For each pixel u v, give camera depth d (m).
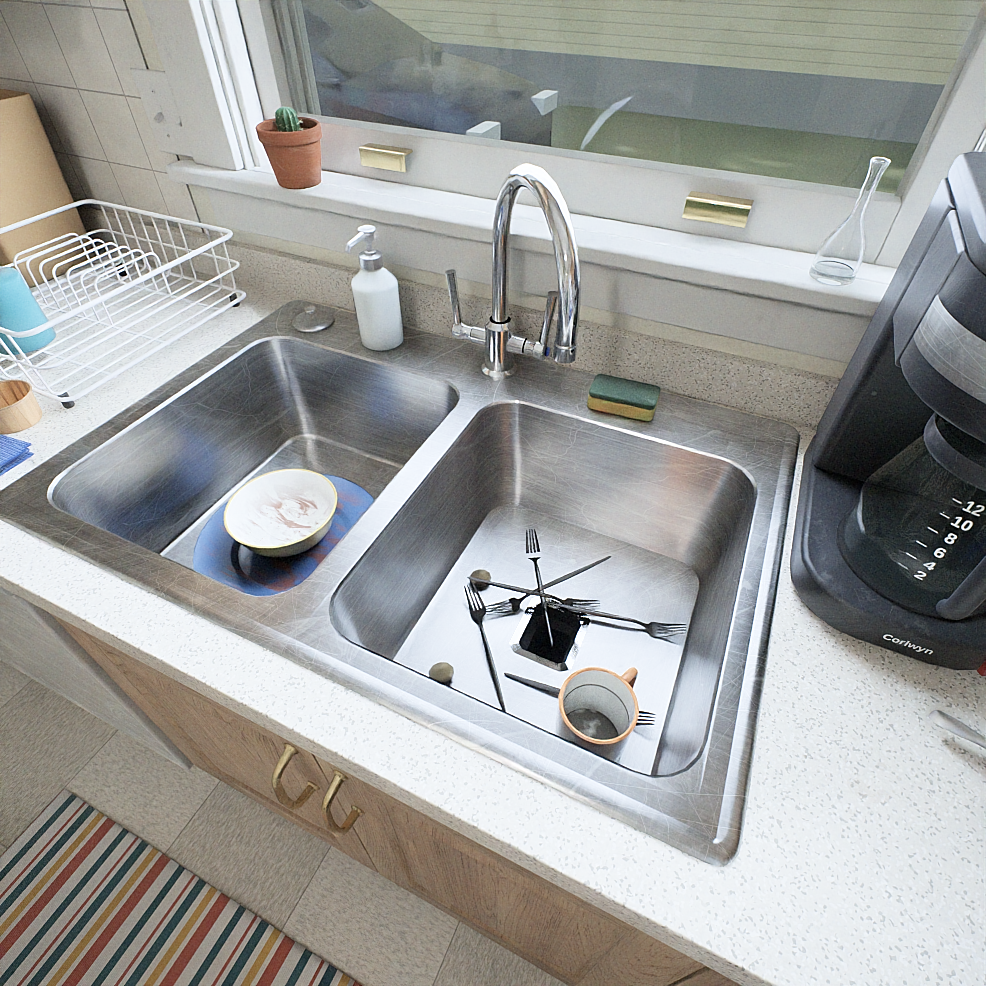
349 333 0.933
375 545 0.627
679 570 0.840
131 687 0.930
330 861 1.204
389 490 0.680
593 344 0.832
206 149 0.906
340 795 0.770
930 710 0.499
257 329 0.940
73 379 0.841
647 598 0.807
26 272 1.021
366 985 1.066
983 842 0.428
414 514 0.692
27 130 0.953
